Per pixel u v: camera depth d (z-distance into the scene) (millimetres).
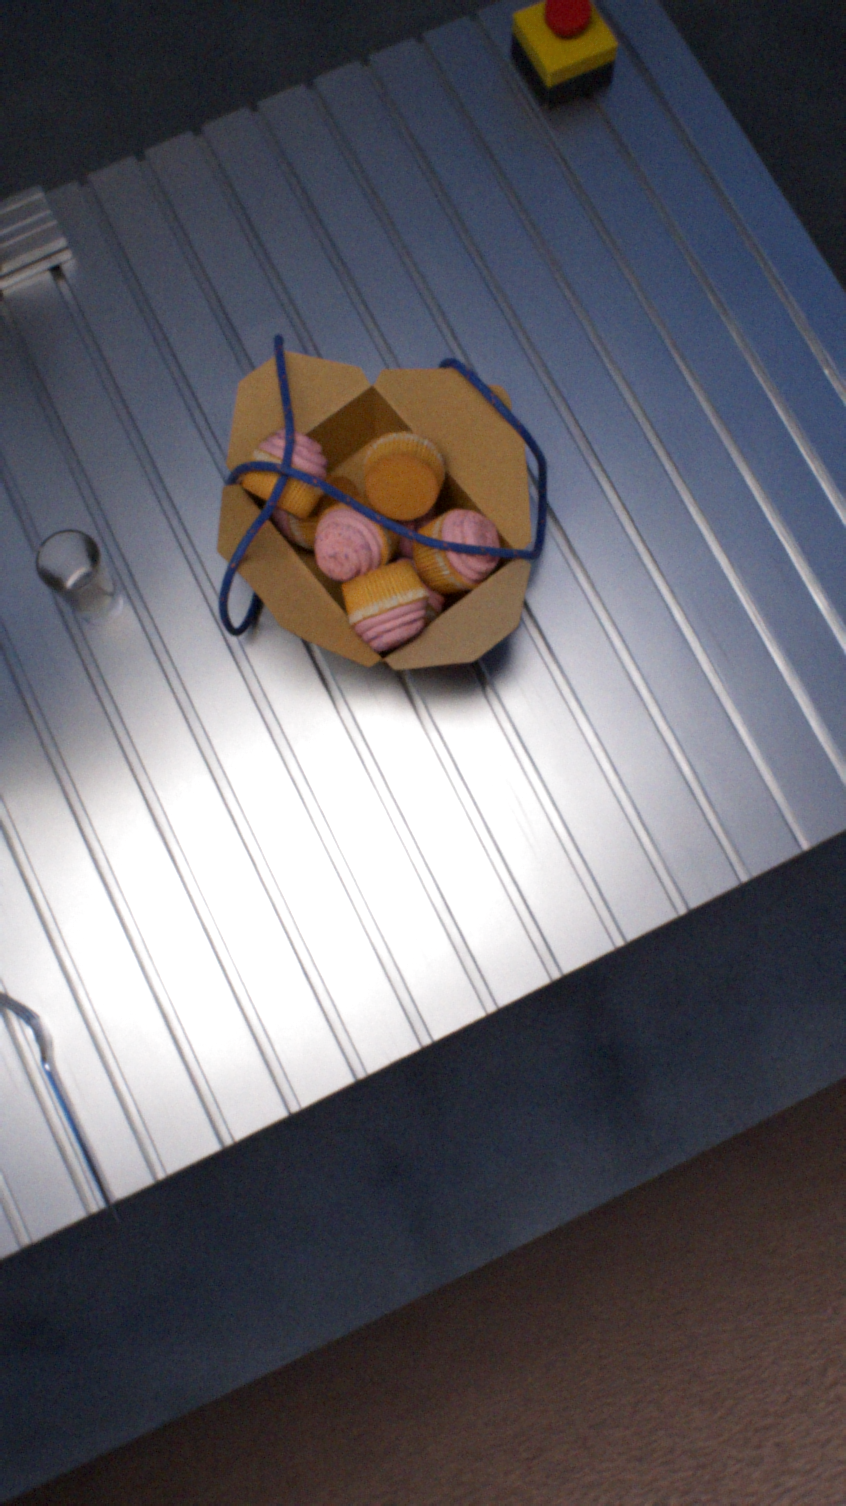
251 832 1104
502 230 1221
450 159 1236
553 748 1119
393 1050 1066
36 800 1107
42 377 1187
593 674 1132
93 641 1136
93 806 1106
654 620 1143
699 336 1199
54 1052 1064
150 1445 1645
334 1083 1060
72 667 1131
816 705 1128
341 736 1120
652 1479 756
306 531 1109
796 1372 813
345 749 1117
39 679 1129
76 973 1089
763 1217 1269
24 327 1198
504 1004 1074
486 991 1088
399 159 1236
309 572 1075
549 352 1195
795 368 1193
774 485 1169
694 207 1227
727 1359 904
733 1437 759
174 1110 1055
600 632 1140
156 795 1109
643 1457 798
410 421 1100
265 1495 1139
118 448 1173
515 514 1070
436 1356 1370
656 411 1183
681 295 1208
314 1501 1048
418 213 1224
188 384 1188
